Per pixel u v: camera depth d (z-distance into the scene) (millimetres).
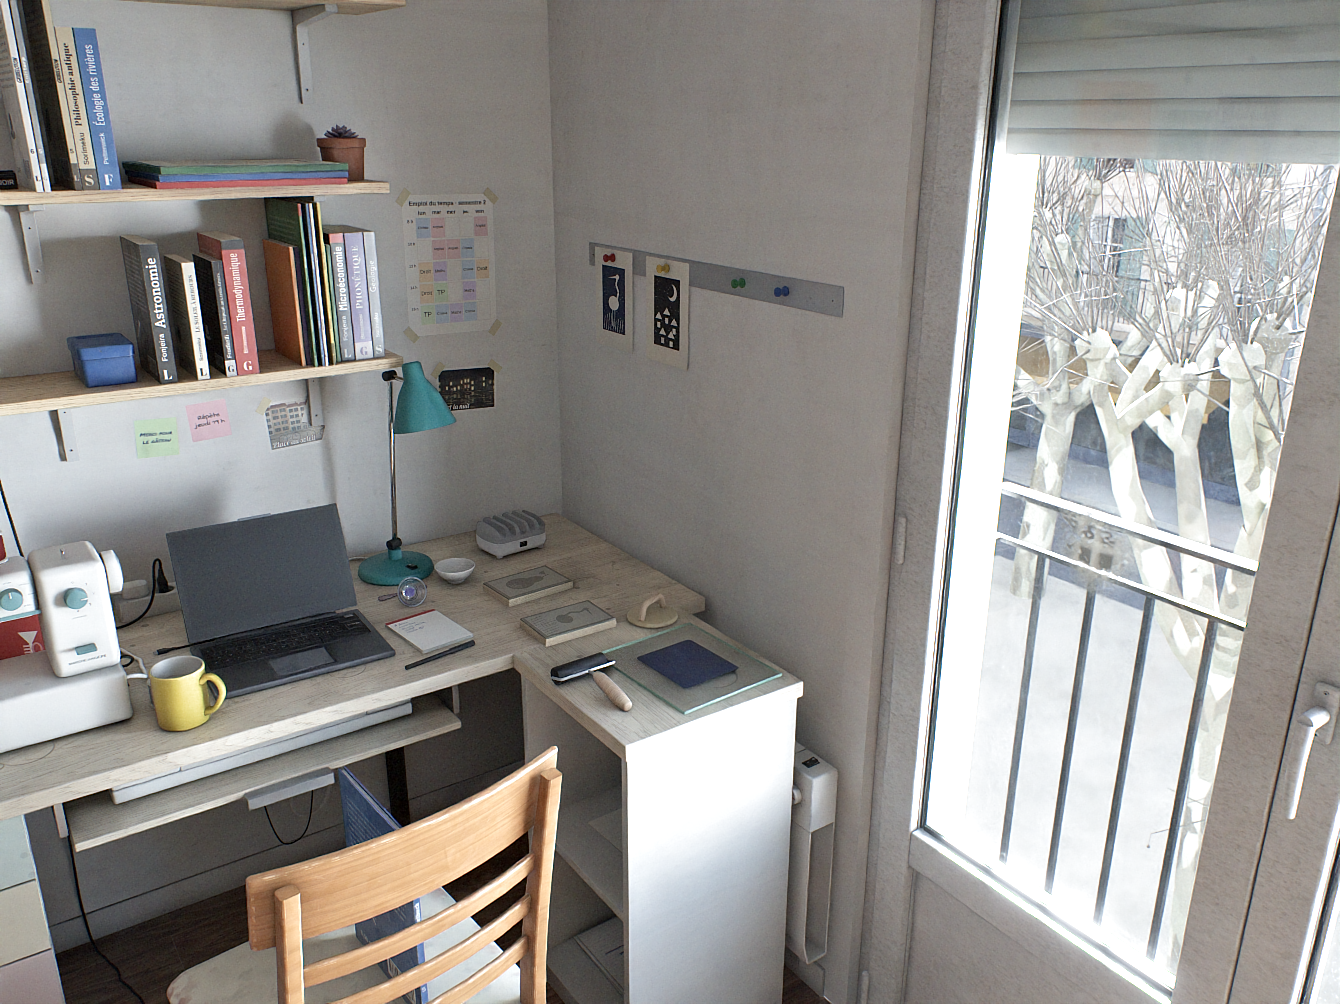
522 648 2023
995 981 1853
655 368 2287
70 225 1971
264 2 1922
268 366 2076
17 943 1664
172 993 1613
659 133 2120
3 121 1873
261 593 2059
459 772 2798
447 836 1303
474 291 2450
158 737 1731
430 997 1583
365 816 1543
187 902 2460
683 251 2129
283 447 2302
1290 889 1359
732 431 2110
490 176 2397
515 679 2817
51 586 1664
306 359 2079
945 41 1565
